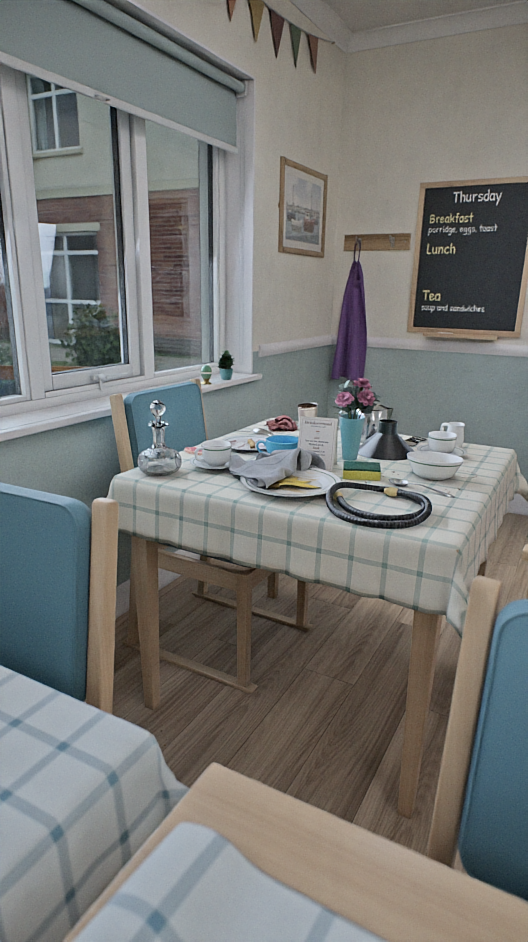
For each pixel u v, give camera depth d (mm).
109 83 1963
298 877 514
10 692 732
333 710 1817
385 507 1387
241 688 1892
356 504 1403
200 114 2399
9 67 1725
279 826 562
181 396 2076
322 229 3374
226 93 2528
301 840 548
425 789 1535
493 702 677
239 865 511
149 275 2408
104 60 1930
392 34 3138
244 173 2695
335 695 1885
